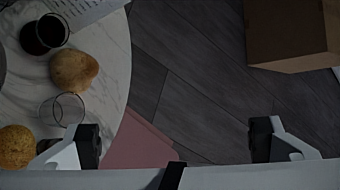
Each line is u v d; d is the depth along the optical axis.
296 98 2.803
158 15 1.945
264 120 0.194
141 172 0.152
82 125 0.198
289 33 2.217
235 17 2.388
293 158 0.165
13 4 0.657
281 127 0.188
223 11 2.311
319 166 0.148
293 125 2.735
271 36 2.302
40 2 0.694
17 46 0.656
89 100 0.747
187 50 2.061
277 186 0.141
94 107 0.753
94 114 0.751
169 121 1.921
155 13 1.932
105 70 0.779
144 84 1.837
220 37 2.263
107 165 1.092
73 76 0.667
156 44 1.915
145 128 1.201
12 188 0.146
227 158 2.193
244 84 2.374
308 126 2.892
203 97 2.107
